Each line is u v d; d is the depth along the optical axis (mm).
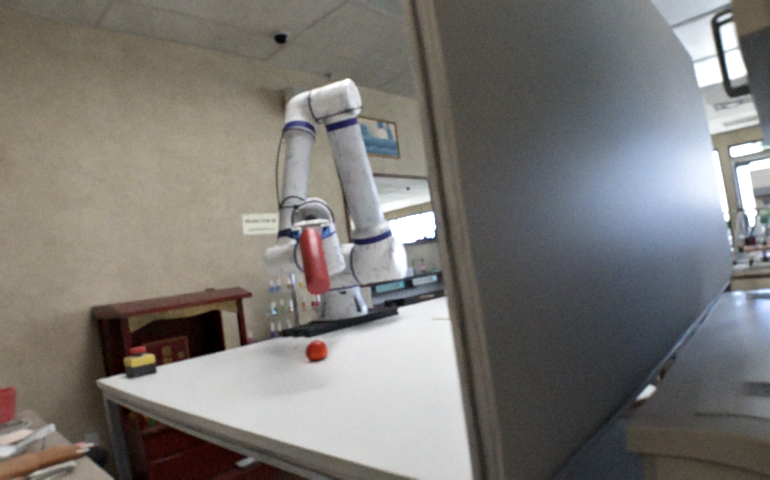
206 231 3025
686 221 1108
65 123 2488
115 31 2744
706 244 1302
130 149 2747
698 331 770
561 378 504
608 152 722
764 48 402
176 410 896
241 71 3382
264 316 3240
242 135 3315
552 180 556
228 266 3100
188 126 3034
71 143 2504
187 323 2839
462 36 456
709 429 395
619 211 719
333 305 1797
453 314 433
